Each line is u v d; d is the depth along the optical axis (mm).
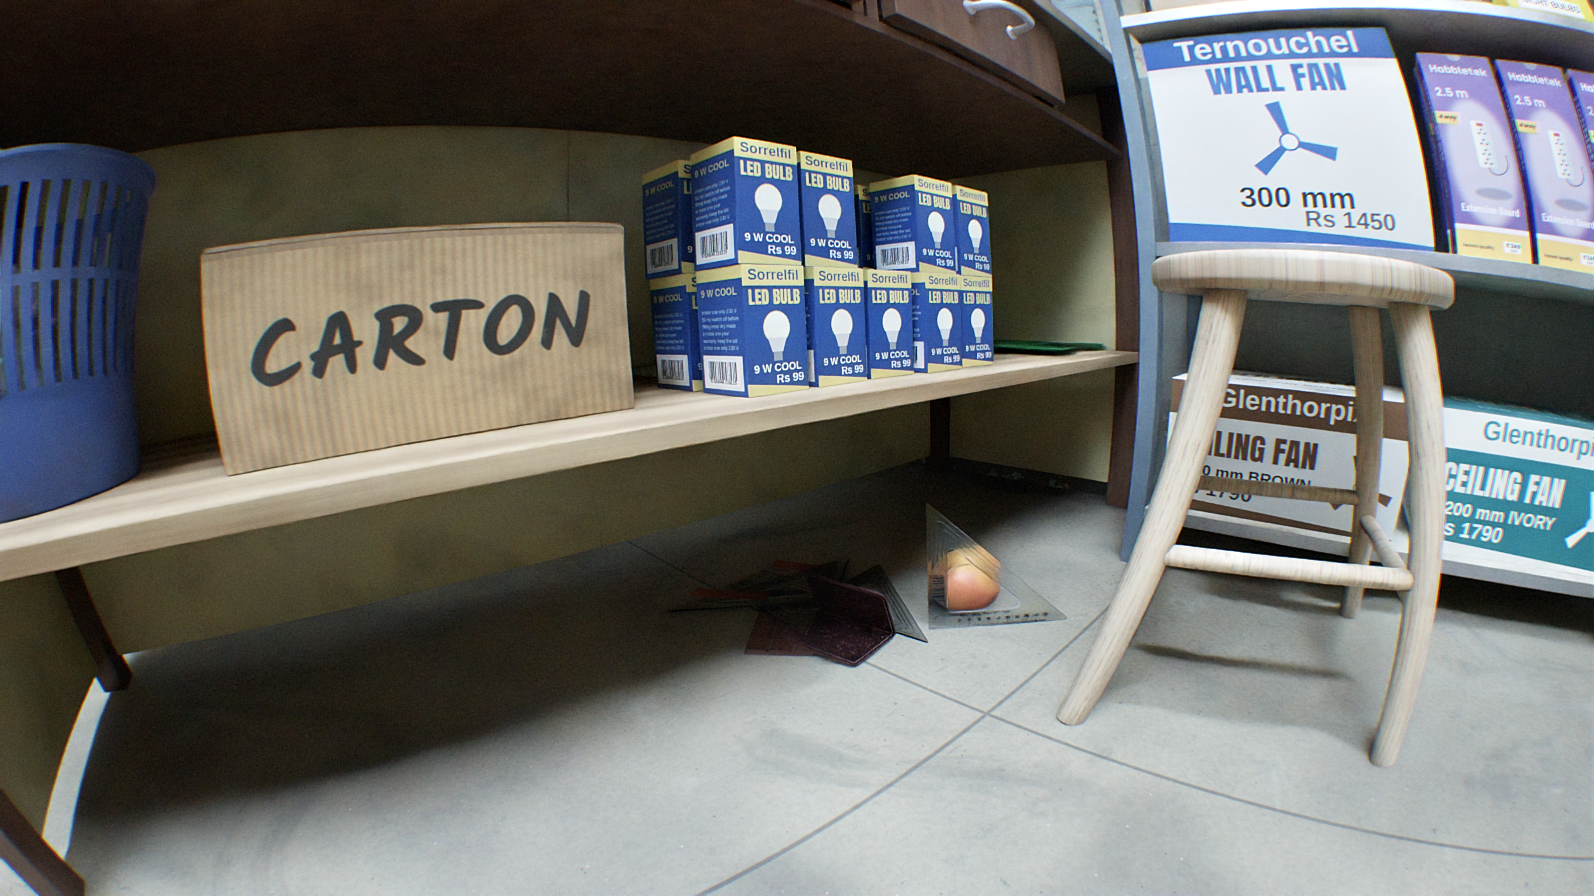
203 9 173
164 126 302
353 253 298
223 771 299
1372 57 382
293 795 306
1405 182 419
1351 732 340
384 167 558
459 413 365
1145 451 747
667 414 420
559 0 350
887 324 594
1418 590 290
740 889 298
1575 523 299
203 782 273
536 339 394
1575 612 319
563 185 722
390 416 333
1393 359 654
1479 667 338
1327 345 739
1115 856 292
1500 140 294
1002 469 1267
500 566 746
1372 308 413
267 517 227
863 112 718
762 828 361
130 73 186
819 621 674
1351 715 362
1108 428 1046
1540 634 327
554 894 277
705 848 338
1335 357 732
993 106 674
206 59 237
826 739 471
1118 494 1025
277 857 230
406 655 574
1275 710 408
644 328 845
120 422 236
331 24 279
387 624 642
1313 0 389
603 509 843
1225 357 389
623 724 490
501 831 332
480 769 402
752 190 457
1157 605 654
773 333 494
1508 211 321
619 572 845
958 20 508
